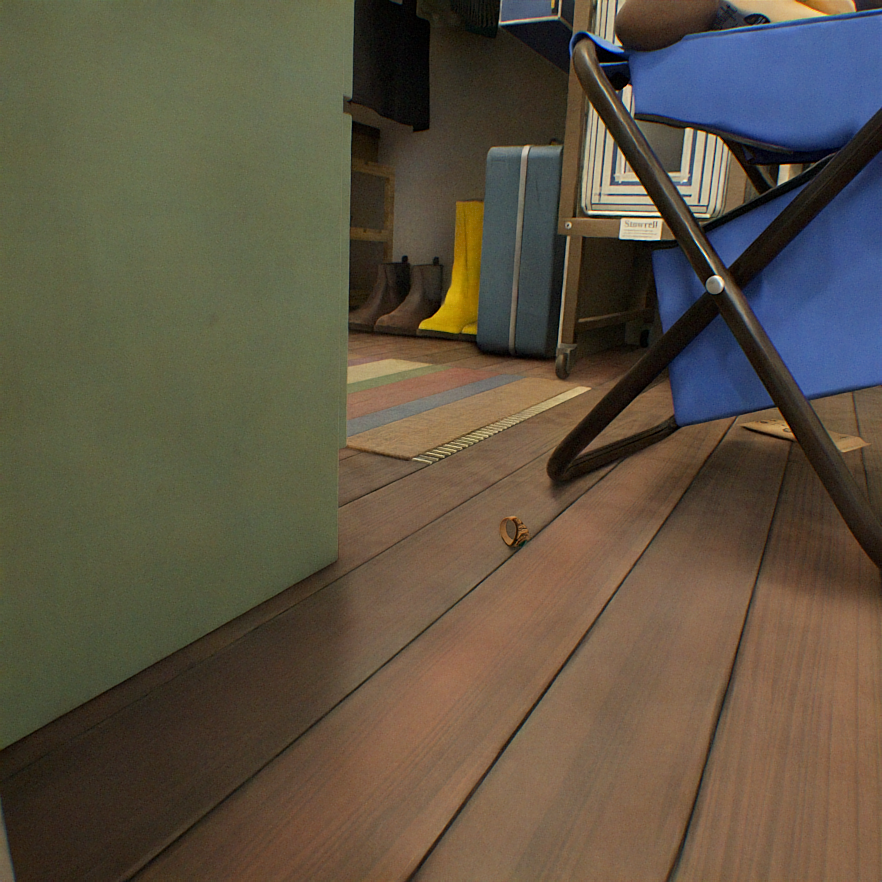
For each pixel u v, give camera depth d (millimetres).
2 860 162
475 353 1602
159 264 329
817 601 471
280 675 363
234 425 390
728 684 379
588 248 1537
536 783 296
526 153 1429
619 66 587
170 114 320
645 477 732
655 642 413
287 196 396
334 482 482
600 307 1687
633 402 1126
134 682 351
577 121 1225
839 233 496
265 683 356
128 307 318
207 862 248
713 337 556
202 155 340
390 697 350
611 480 717
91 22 279
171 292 337
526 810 281
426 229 2169
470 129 2034
